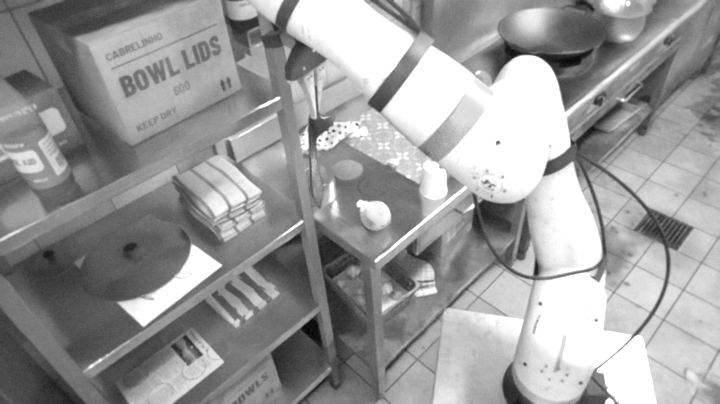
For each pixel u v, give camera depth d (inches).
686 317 80.70
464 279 78.37
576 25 82.16
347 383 75.20
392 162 61.09
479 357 43.89
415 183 59.34
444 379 42.56
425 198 57.36
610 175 34.21
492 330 45.77
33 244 51.11
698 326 79.43
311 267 56.28
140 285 45.30
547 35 83.53
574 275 37.40
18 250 50.32
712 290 84.20
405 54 25.31
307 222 51.60
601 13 81.80
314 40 26.15
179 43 36.69
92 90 36.18
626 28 80.75
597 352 34.44
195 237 50.17
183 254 47.99
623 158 110.25
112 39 33.01
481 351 44.29
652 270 87.77
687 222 95.58
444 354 44.25
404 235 53.31
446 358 43.96
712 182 103.29
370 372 76.31
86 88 36.79
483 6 84.68
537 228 37.64
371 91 26.50
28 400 37.25
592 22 80.39
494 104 26.13
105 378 55.16
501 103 26.51
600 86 74.21
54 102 35.21
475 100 25.72
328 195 56.54
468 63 81.43
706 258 89.14
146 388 54.03
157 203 54.18
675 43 97.10
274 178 61.29
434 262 81.16
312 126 39.53
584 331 34.26
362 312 70.10
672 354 76.19
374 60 25.58
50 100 34.96
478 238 84.50
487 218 87.82
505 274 88.63
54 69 45.32
